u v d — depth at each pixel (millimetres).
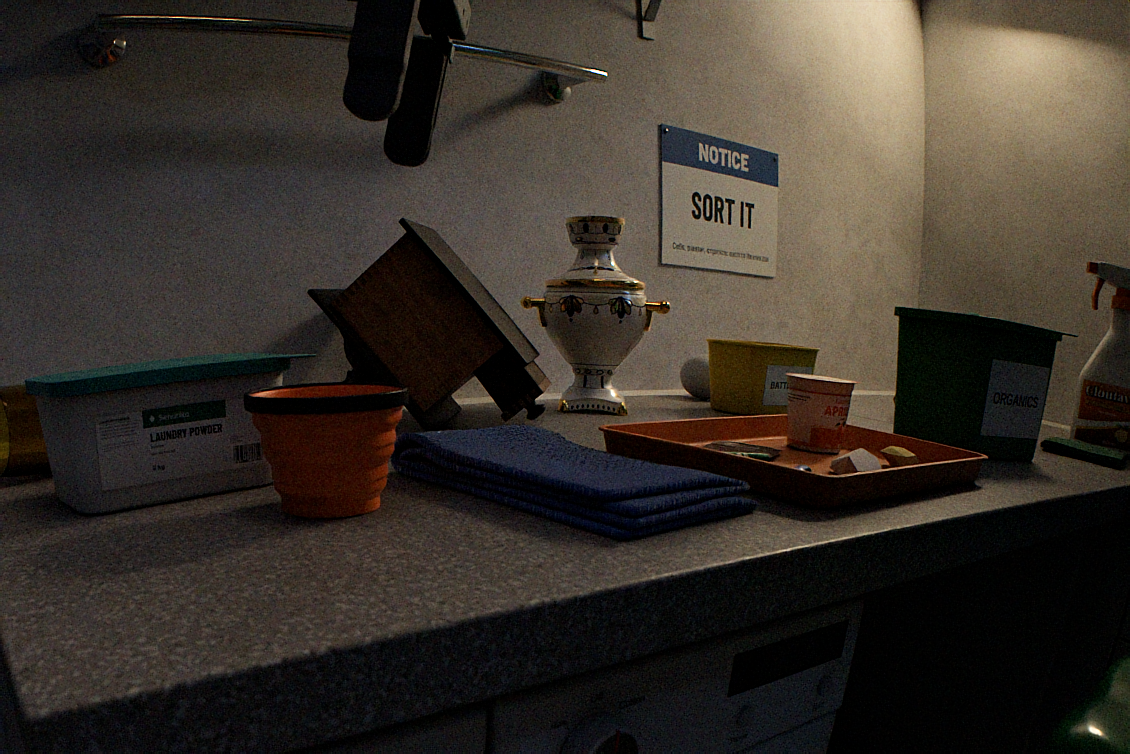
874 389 1296
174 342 830
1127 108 740
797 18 920
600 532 424
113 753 289
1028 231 1002
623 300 800
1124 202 819
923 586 907
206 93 728
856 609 557
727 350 878
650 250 997
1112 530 685
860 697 1040
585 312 813
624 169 932
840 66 984
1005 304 1096
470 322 716
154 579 396
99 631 338
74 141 706
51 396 489
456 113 827
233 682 296
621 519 414
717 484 454
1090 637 740
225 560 416
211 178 770
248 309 844
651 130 921
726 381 897
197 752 302
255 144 769
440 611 333
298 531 458
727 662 510
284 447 461
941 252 1177
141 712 287
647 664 479
